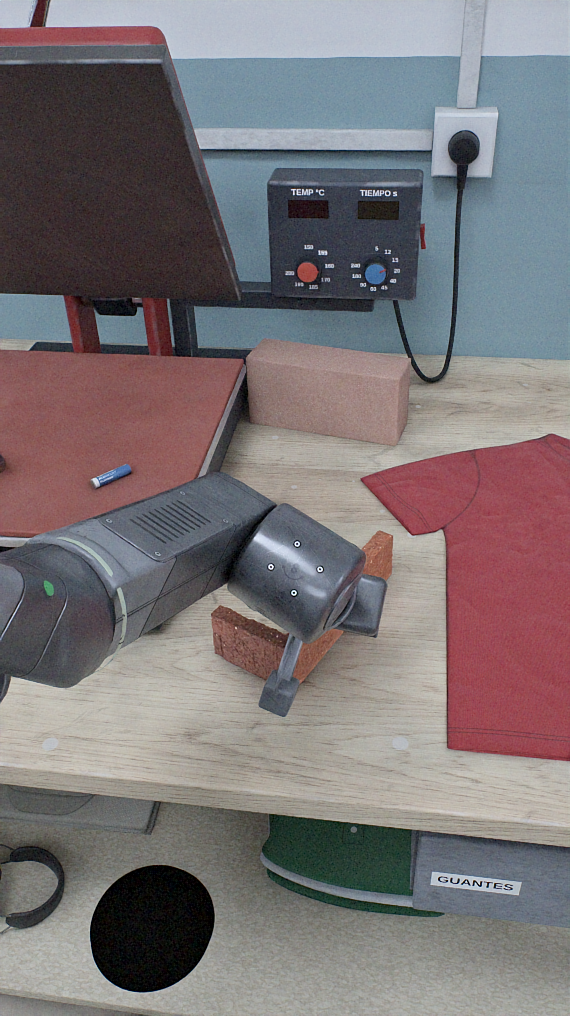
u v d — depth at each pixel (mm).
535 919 801
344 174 1054
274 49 1129
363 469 1091
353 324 1342
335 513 1018
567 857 737
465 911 810
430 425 1174
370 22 1094
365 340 1355
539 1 1055
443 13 1077
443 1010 1147
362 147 1170
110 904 1278
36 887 1306
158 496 530
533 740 736
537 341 1315
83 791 746
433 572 926
